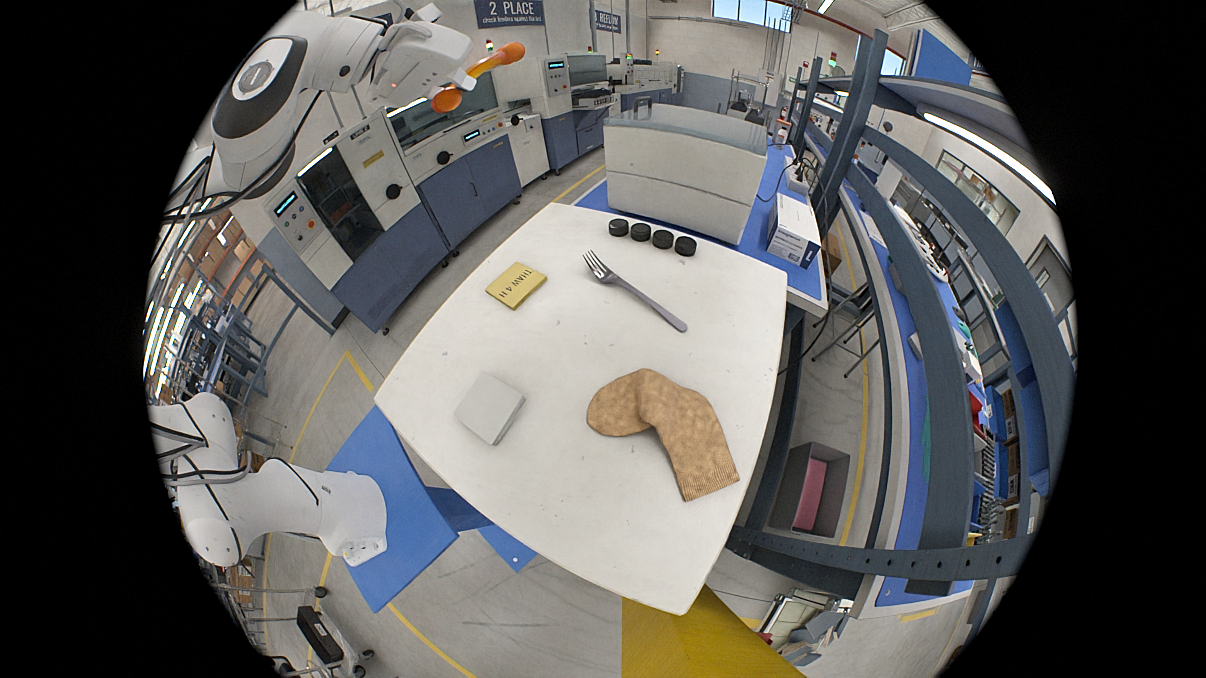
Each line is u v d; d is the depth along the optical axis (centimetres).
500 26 125.9
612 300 37.7
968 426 12.7
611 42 269.0
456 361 33.6
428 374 32.7
